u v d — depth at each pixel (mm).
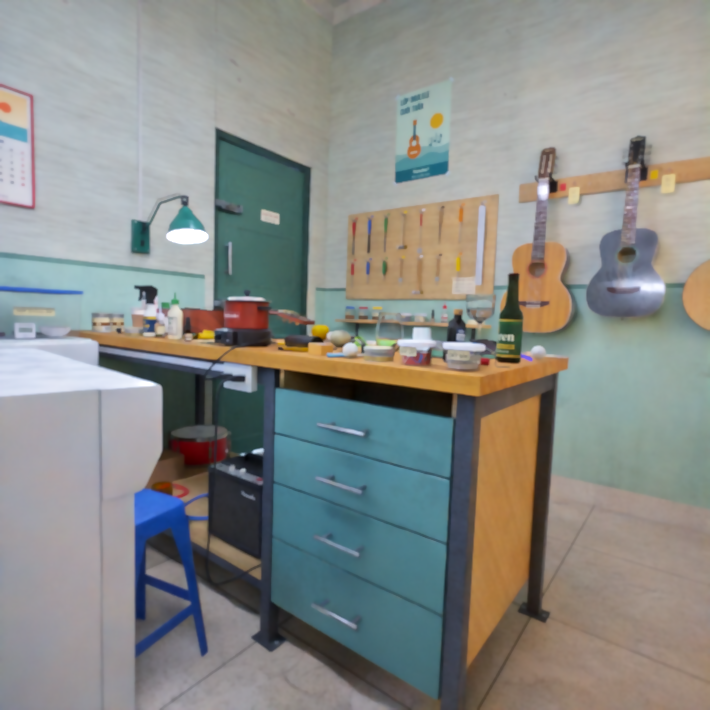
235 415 2963
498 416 1134
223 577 1637
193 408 2650
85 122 2081
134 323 1889
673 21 2122
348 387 1467
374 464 1048
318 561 1169
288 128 3077
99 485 505
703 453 2120
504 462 1200
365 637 1085
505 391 1049
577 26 2367
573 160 2405
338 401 1106
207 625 1383
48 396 462
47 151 1970
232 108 2708
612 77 2281
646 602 1577
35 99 1921
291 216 3229
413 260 2999
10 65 1845
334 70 3358
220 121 2649
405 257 3035
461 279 2798
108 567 519
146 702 1104
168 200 2055
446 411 1300
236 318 1373
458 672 938
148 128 2315
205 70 2546
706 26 2050
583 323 2408
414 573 994
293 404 1201
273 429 1256
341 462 1108
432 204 2898
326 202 3440
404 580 1010
